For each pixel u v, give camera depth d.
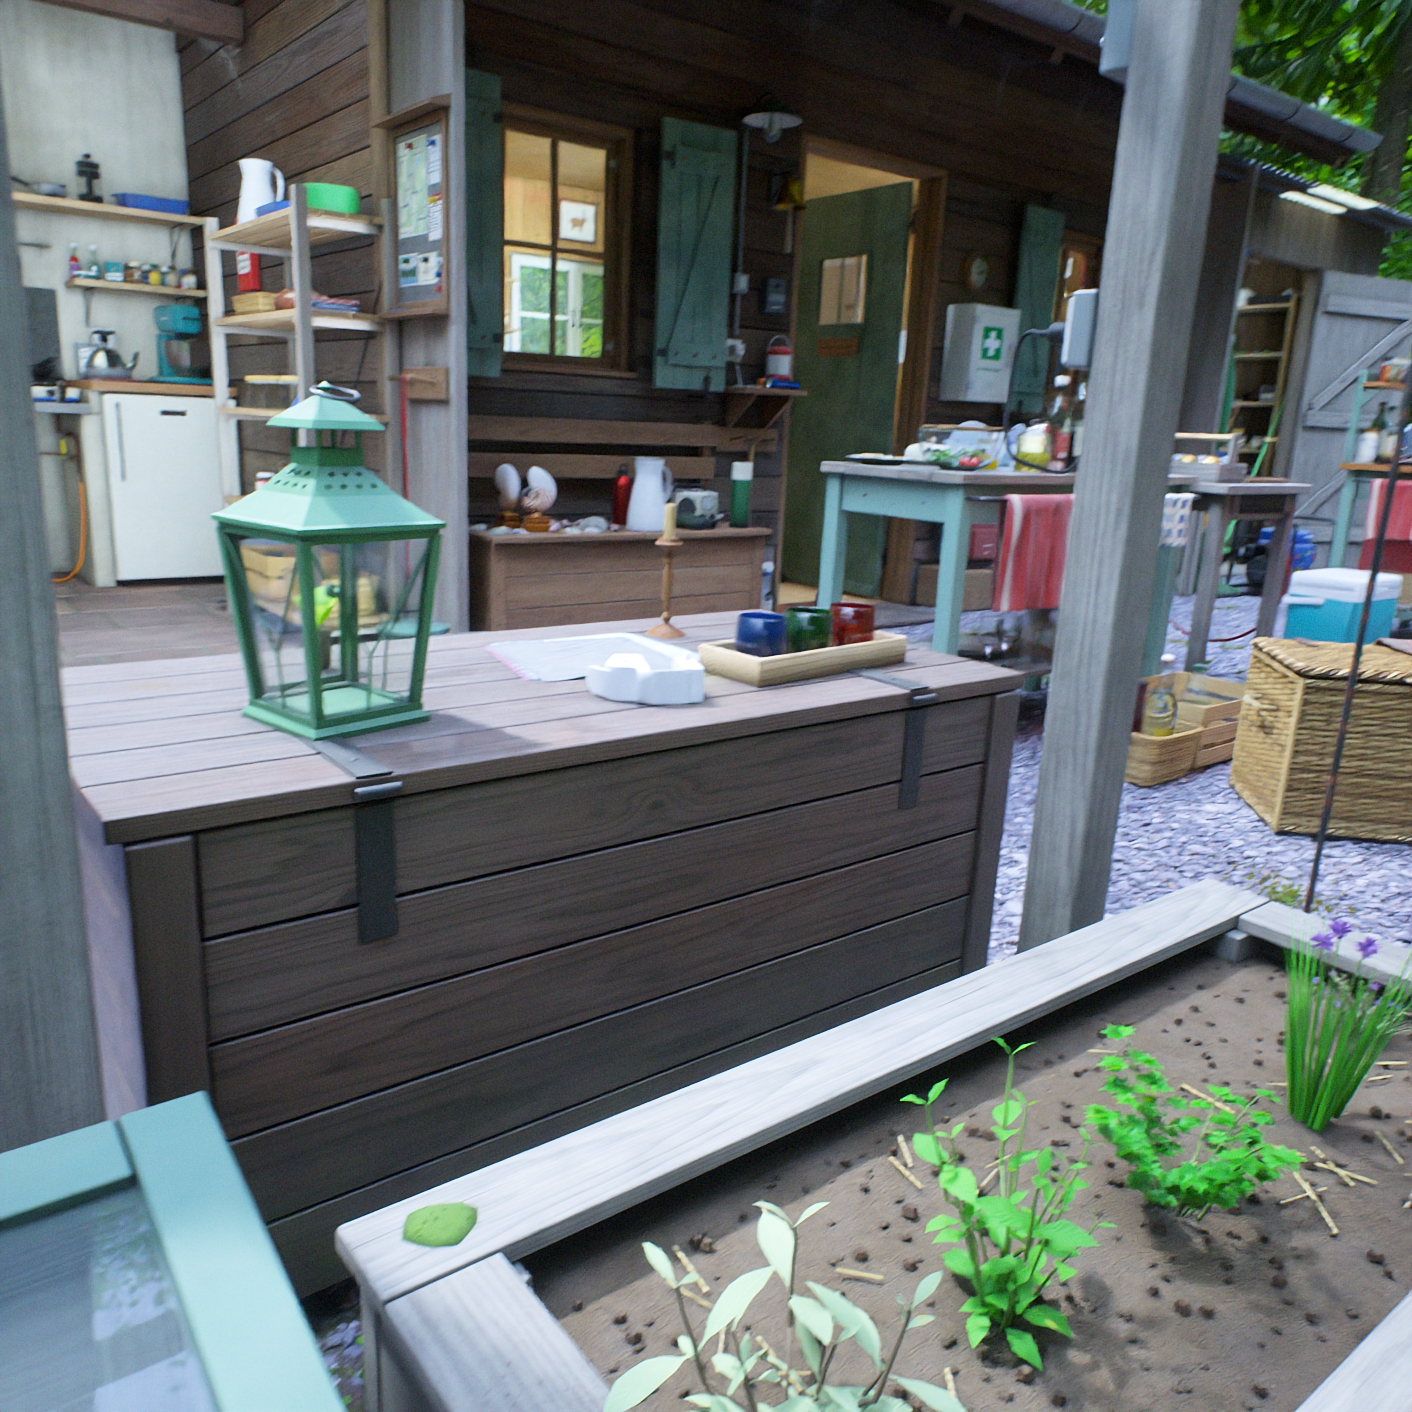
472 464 4.018
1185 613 5.882
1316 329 7.521
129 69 5.187
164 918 0.887
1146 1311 0.824
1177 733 3.063
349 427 1.049
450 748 1.064
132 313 5.417
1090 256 6.182
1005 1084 1.103
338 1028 1.012
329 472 1.054
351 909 0.994
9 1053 0.797
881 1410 0.686
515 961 1.117
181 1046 0.919
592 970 1.178
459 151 3.342
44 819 0.776
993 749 1.509
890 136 4.941
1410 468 4.740
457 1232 0.791
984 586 5.578
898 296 5.422
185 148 5.404
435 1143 1.106
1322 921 1.385
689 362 4.442
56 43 5.000
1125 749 1.630
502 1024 1.123
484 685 1.311
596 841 1.143
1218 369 6.184
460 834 1.043
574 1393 0.669
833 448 5.904
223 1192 0.642
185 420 5.091
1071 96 5.594
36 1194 0.622
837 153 4.840
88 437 4.925
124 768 0.964
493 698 1.254
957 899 1.553
